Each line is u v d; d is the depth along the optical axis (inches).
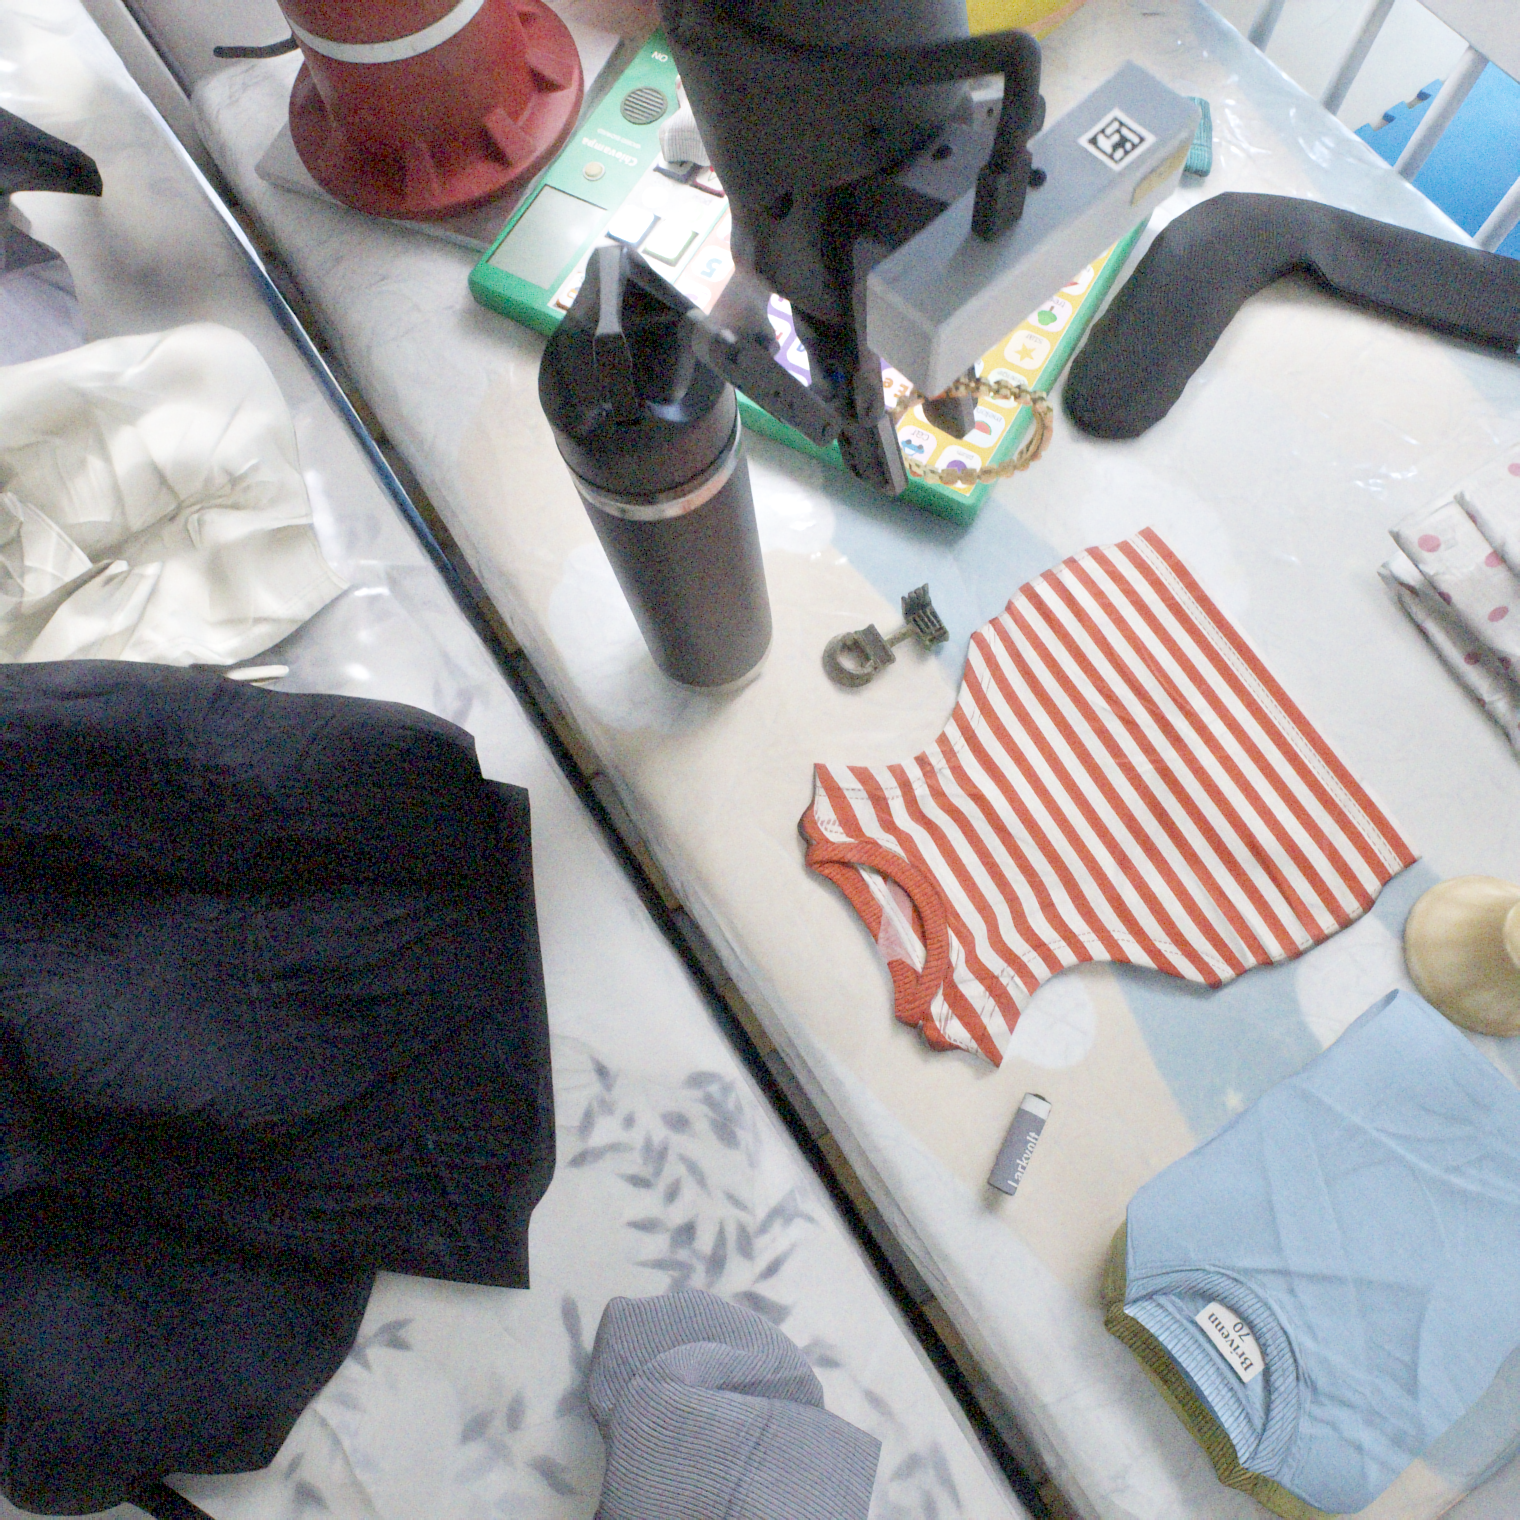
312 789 19.96
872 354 12.37
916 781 21.85
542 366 14.57
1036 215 9.30
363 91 24.82
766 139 9.84
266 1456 17.90
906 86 8.02
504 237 25.82
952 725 22.09
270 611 22.47
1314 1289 17.54
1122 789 21.51
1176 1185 17.88
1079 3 24.84
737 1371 17.17
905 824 21.62
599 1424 16.97
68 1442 16.95
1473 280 24.17
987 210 8.91
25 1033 19.00
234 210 32.97
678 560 16.88
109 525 21.84
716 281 24.99
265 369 23.83
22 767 19.32
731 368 11.46
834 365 13.38
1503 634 20.98
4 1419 18.09
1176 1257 17.70
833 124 9.60
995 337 9.91
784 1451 16.41
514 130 26.37
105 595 21.81
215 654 21.86
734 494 16.28
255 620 22.37
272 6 29.54
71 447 21.91
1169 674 22.12
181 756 20.29
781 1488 16.15
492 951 20.27
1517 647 20.90
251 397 23.36
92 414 21.97
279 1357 18.27
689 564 17.09
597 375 14.33
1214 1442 18.01
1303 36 55.59
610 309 12.86
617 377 12.94
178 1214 18.98
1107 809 21.41
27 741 19.23
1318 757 21.36
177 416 22.56
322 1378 18.25
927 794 21.77
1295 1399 17.18
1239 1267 17.77
